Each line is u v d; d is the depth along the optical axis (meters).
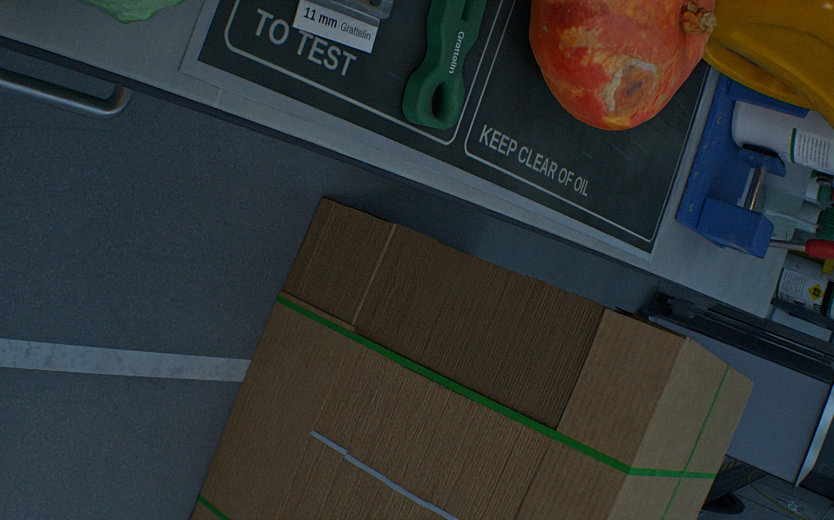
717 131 0.913
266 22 0.402
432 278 1.581
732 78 0.823
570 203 0.705
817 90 0.682
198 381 1.667
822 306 3.204
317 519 1.588
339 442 1.602
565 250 2.724
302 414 1.655
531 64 0.595
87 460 1.498
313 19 0.424
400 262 1.636
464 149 0.564
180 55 0.371
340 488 1.575
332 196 1.805
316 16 0.425
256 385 1.738
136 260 1.459
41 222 1.282
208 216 1.558
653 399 1.301
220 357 1.695
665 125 0.814
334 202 1.750
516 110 0.598
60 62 0.325
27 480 1.397
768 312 5.405
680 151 0.866
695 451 1.594
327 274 1.717
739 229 0.913
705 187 0.933
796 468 2.986
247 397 1.744
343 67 0.454
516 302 1.477
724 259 1.112
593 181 0.726
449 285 1.557
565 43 0.521
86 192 1.333
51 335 1.361
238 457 1.722
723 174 0.972
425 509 1.472
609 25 0.507
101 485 1.541
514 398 1.437
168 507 1.703
